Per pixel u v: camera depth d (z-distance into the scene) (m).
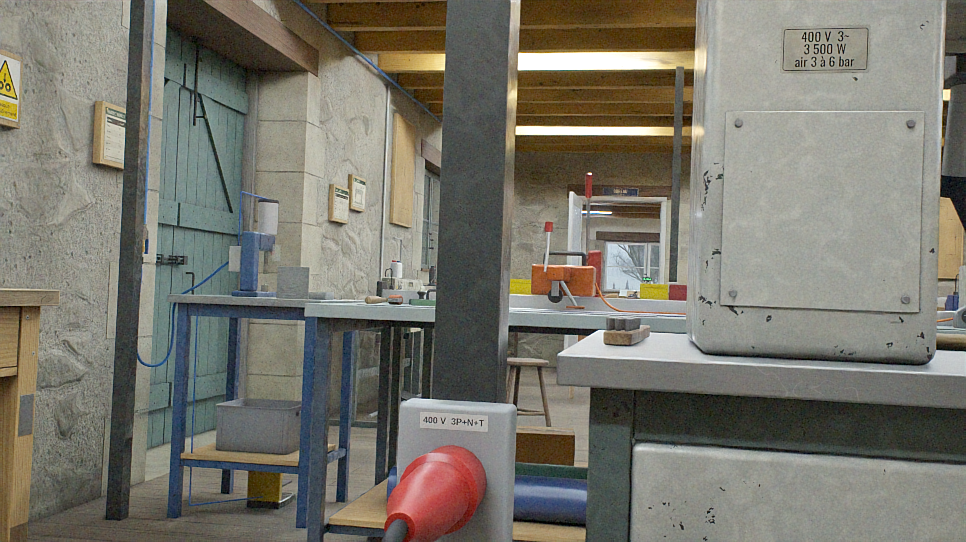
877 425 0.860
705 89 0.953
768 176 0.924
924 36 0.906
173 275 5.317
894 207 0.903
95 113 3.845
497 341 0.858
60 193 3.647
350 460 5.015
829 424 0.867
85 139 3.793
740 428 0.880
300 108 6.145
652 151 11.383
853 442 0.863
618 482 0.893
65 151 3.669
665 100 8.412
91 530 3.467
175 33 5.261
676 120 7.123
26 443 2.375
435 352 0.867
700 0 1.154
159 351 5.196
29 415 2.379
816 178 0.917
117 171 4.016
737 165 0.930
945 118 9.130
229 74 5.929
